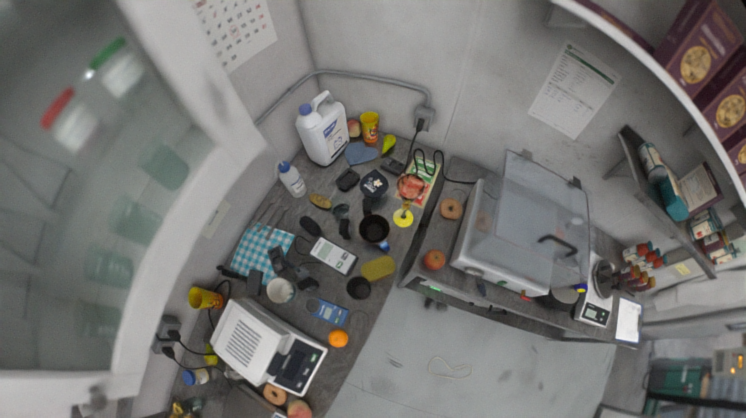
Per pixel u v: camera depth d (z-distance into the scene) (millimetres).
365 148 916
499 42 394
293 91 702
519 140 640
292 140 866
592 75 289
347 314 627
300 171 885
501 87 514
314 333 620
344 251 700
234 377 522
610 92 281
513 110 558
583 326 520
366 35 555
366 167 877
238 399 455
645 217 432
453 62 525
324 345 586
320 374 561
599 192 559
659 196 235
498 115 607
